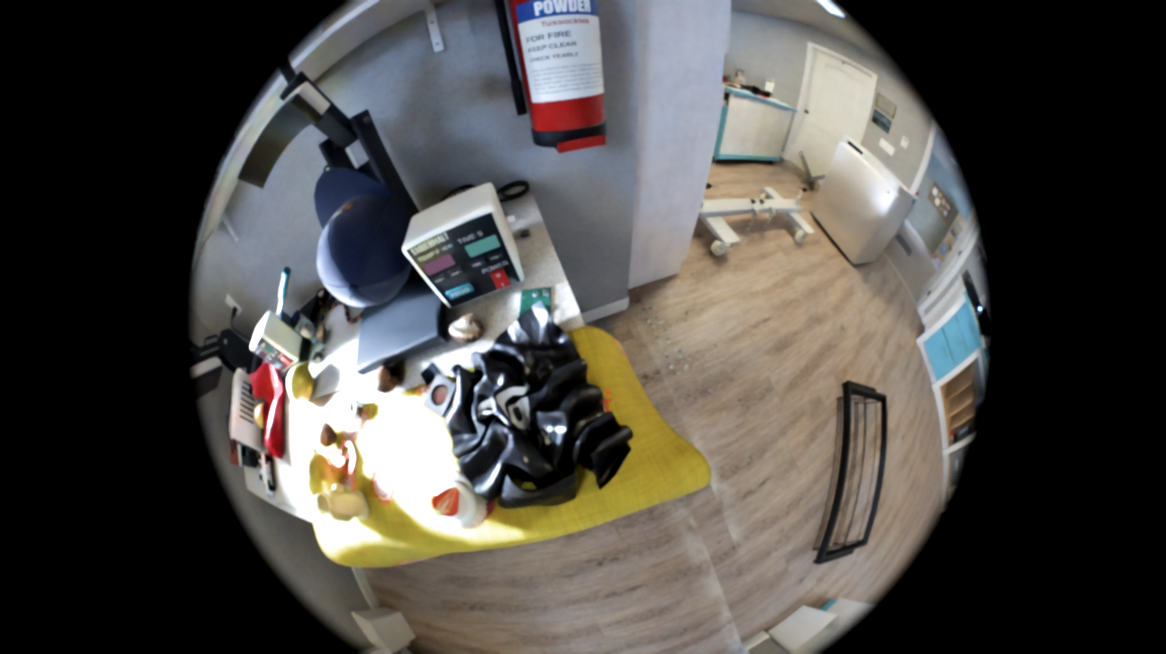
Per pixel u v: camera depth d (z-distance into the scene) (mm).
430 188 469
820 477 702
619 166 611
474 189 280
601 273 983
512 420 248
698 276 1341
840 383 917
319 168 249
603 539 745
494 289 354
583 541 744
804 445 811
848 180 1030
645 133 624
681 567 637
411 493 226
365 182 221
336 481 200
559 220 708
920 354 790
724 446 889
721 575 575
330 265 203
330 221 198
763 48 1326
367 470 235
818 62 788
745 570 559
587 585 630
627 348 1158
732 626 367
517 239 439
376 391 275
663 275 1329
